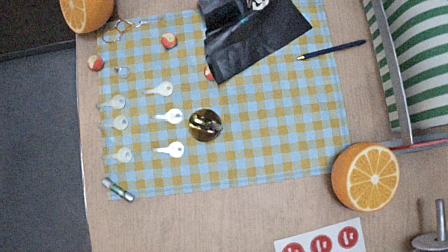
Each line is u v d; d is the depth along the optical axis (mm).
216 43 445
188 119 483
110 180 462
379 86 491
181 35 502
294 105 486
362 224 461
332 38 502
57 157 1222
